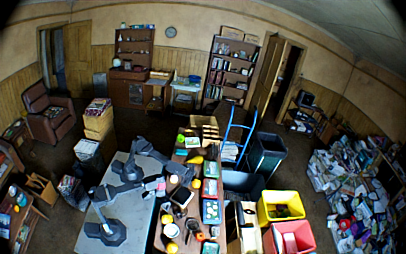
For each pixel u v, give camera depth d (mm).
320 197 2245
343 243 1375
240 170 2544
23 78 1561
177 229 916
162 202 759
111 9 2447
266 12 2563
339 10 1168
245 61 2936
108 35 2805
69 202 1371
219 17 2703
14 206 652
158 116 3380
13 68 1210
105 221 695
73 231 1192
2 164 920
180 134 1613
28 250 651
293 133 3871
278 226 1087
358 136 2828
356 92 2930
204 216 991
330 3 1139
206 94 3399
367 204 1591
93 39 2805
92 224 760
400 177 1206
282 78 5091
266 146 2193
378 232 1111
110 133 2098
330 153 2906
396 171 1331
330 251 1401
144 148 974
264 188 1745
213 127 1793
